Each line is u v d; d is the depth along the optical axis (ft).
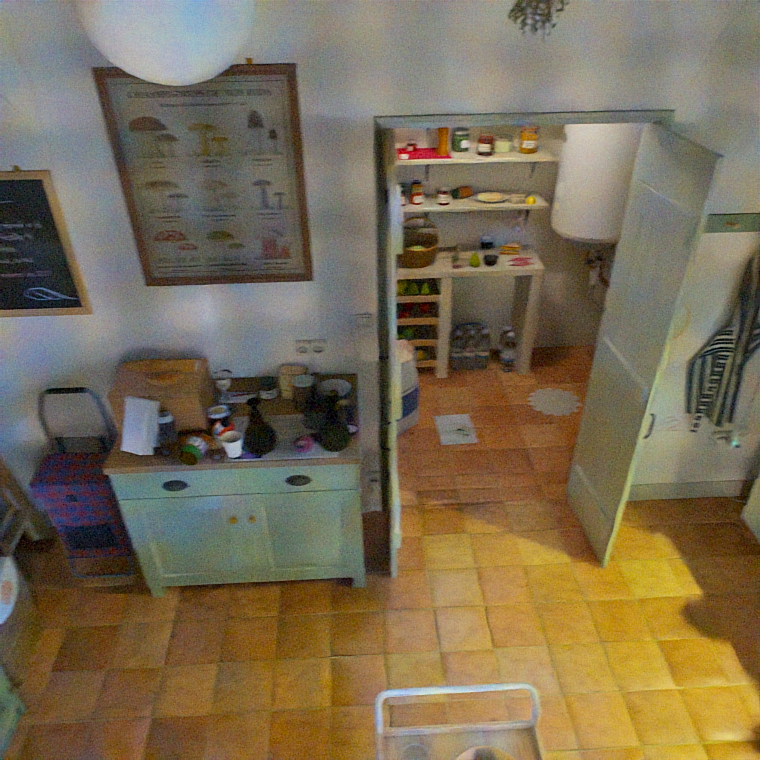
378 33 7.282
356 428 8.980
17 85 7.394
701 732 8.403
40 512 11.258
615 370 9.329
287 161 8.025
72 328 9.244
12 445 10.411
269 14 7.119
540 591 10.223
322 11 7.129
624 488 9.500
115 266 8.733
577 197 12.603
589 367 15.491
